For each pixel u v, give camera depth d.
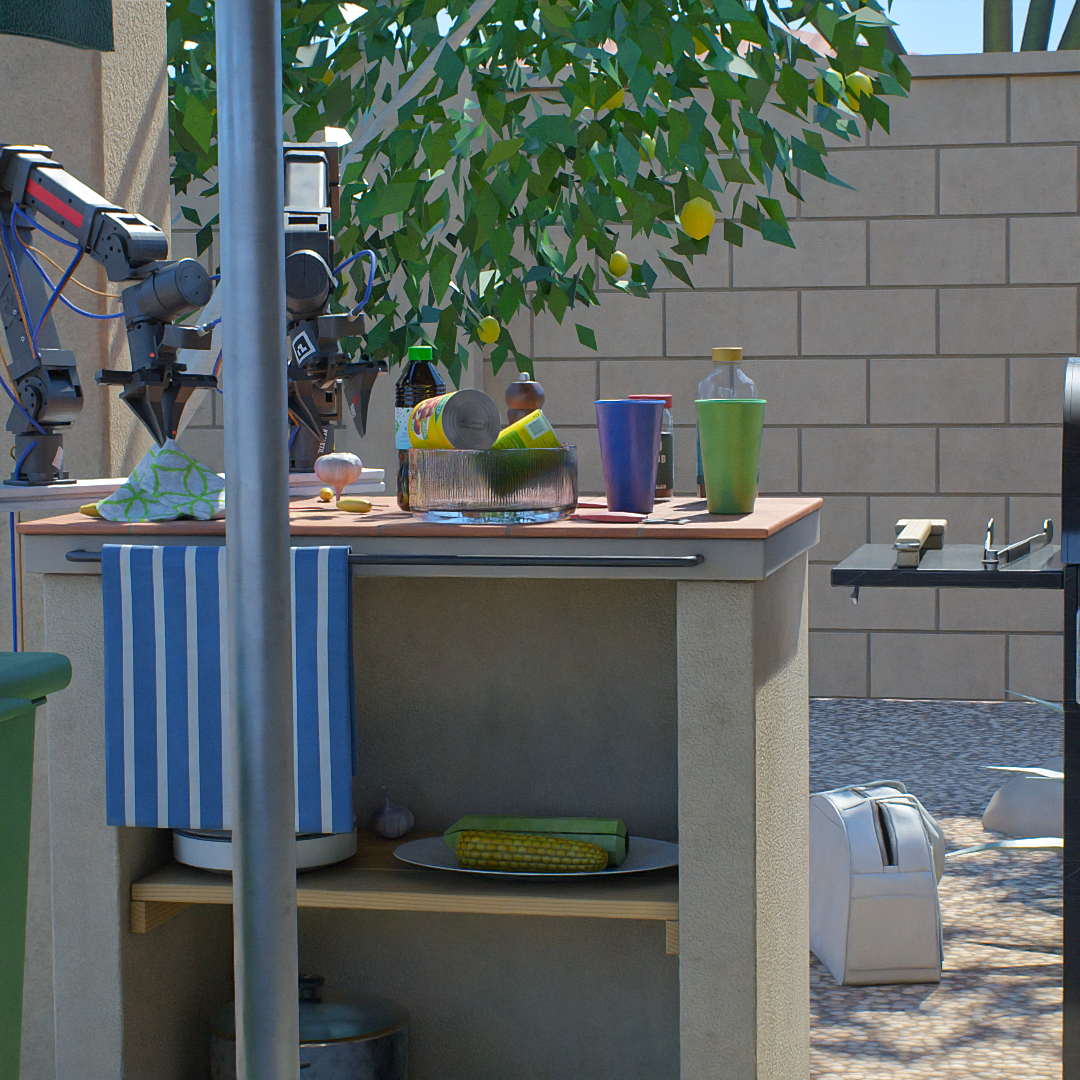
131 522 3.305
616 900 3.246
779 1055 3.383
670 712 3.612
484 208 5.229
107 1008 3.362
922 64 8.084
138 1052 3.412
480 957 3.694
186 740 3.233
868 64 5.857
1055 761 6.226
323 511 3.462
